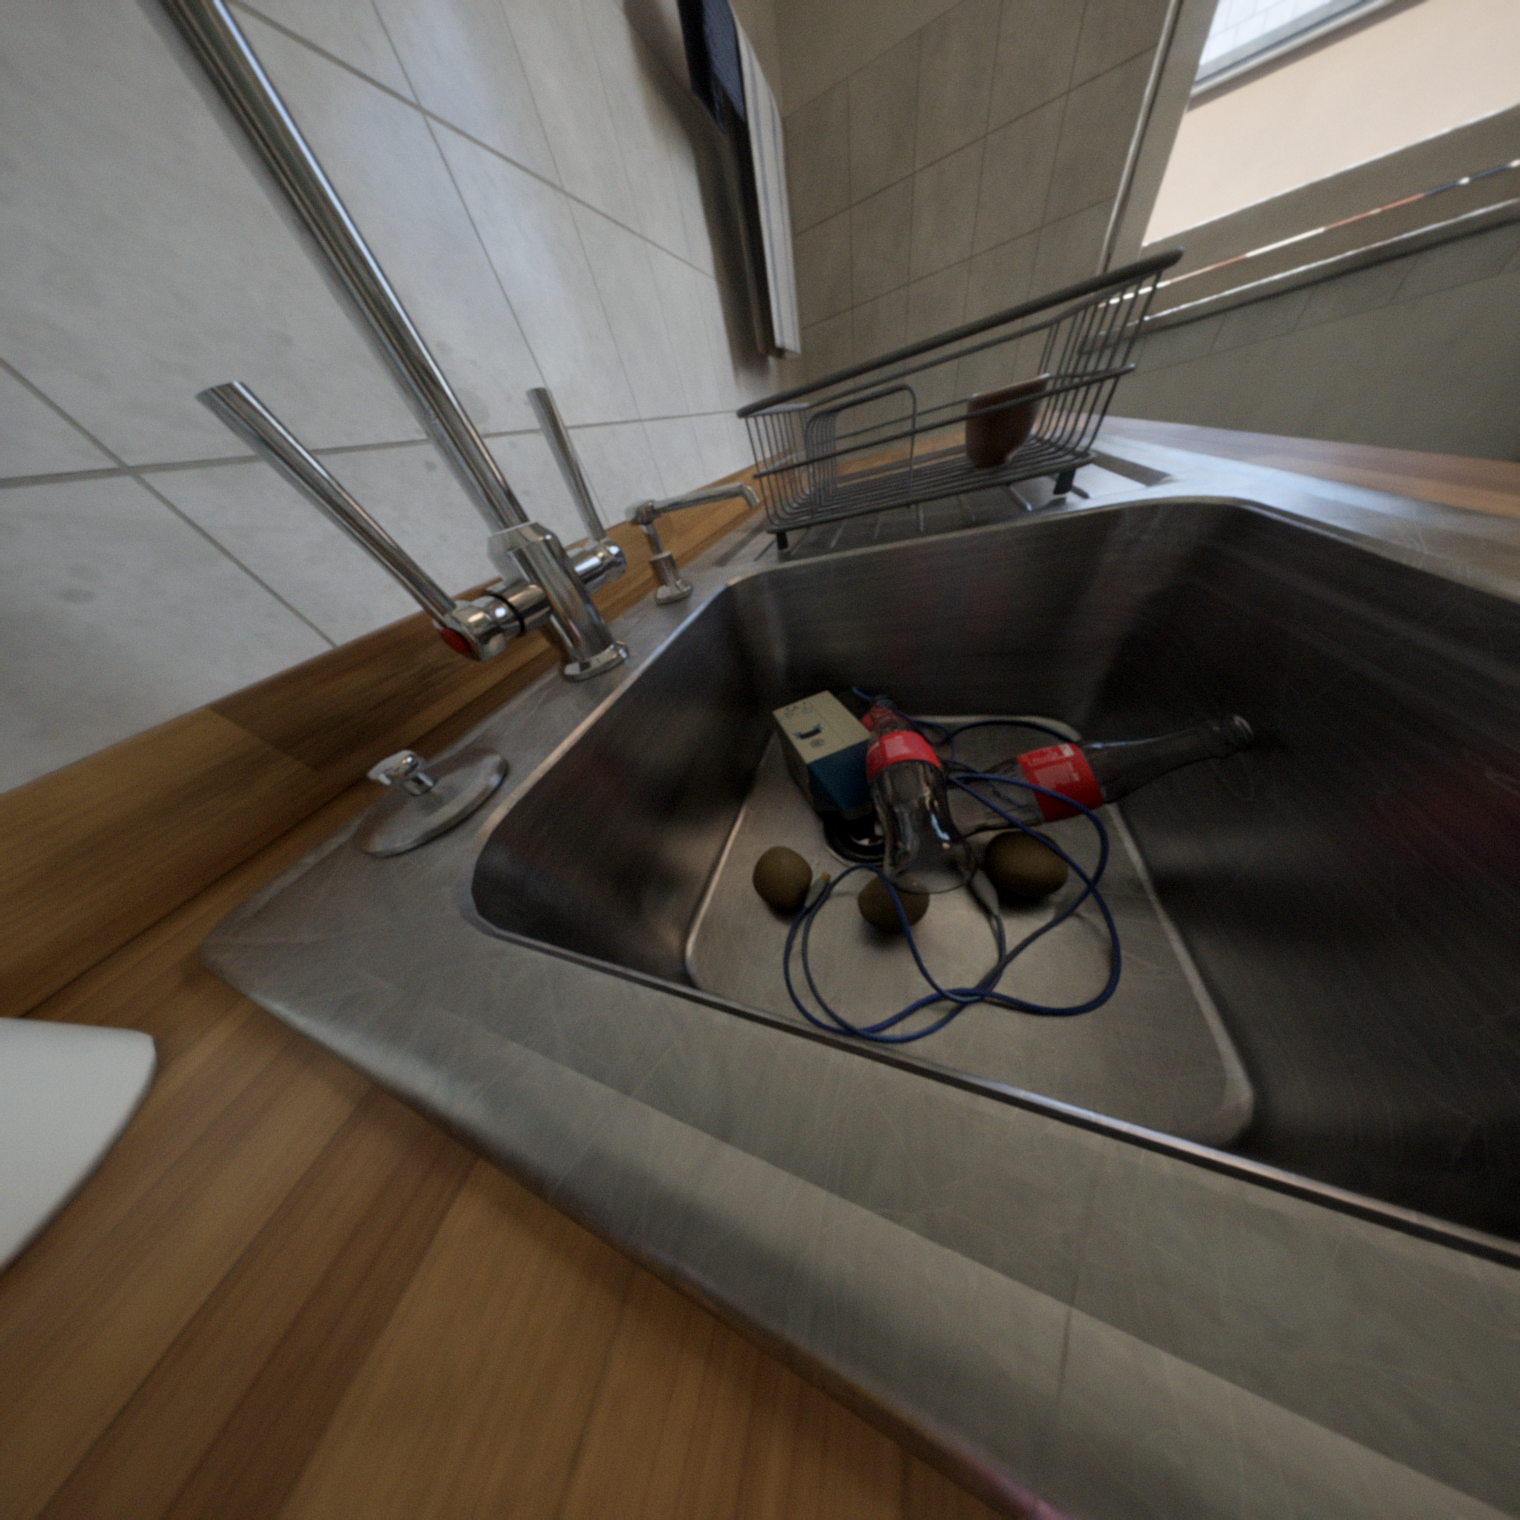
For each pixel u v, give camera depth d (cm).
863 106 74.9
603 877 20.1
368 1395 5.2
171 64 15.1
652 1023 7.7
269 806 17.6
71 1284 7.0
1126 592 26.6
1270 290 76.8
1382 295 74.9
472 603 17.4
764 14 66.4
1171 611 24.2
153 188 14.9
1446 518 14.1
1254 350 83.4
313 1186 7.2
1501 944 10.5
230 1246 6.8
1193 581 22.7
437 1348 5.4
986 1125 5.6
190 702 16.3
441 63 23.3
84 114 13.6
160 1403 5.6
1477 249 69.2
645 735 23.1
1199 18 67.2
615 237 37.3
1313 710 15.7
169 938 14.2
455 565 25.7
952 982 22.0
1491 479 16.0
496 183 26.7
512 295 28.2
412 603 23.6
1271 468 21.9
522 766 17.0
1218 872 19.1
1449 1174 10.3
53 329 13.3
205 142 15.9
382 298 13.4
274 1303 6.2
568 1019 8.2
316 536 19.6
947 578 30.1
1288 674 16.8
